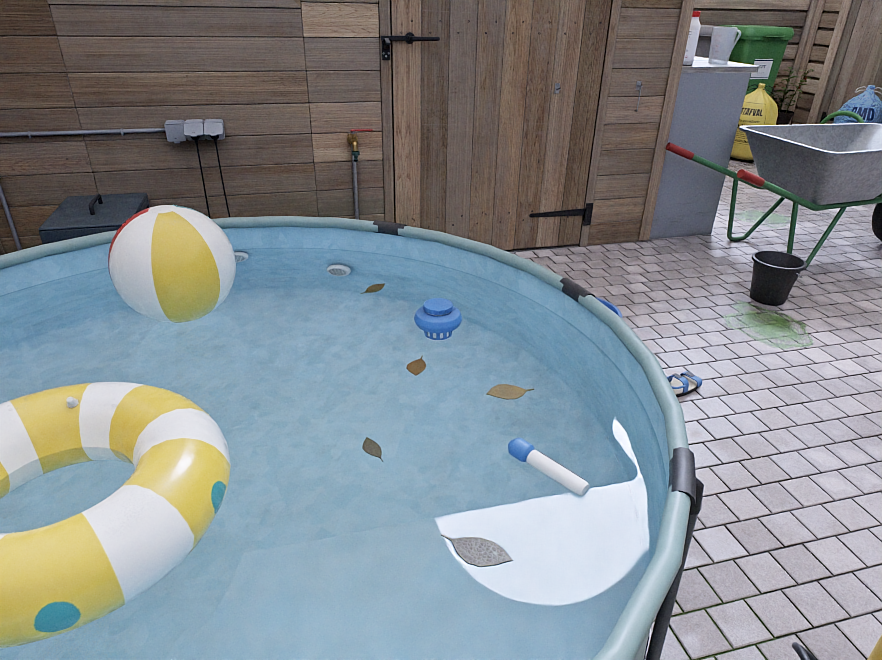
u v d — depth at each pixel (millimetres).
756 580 1405
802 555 1471
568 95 2851
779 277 2590
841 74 5561
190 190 2623
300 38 2457
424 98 2689
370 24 2498
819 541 1510
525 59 2722
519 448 1144
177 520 853
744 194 4214
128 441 1012
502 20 2619
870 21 5243
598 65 2820
